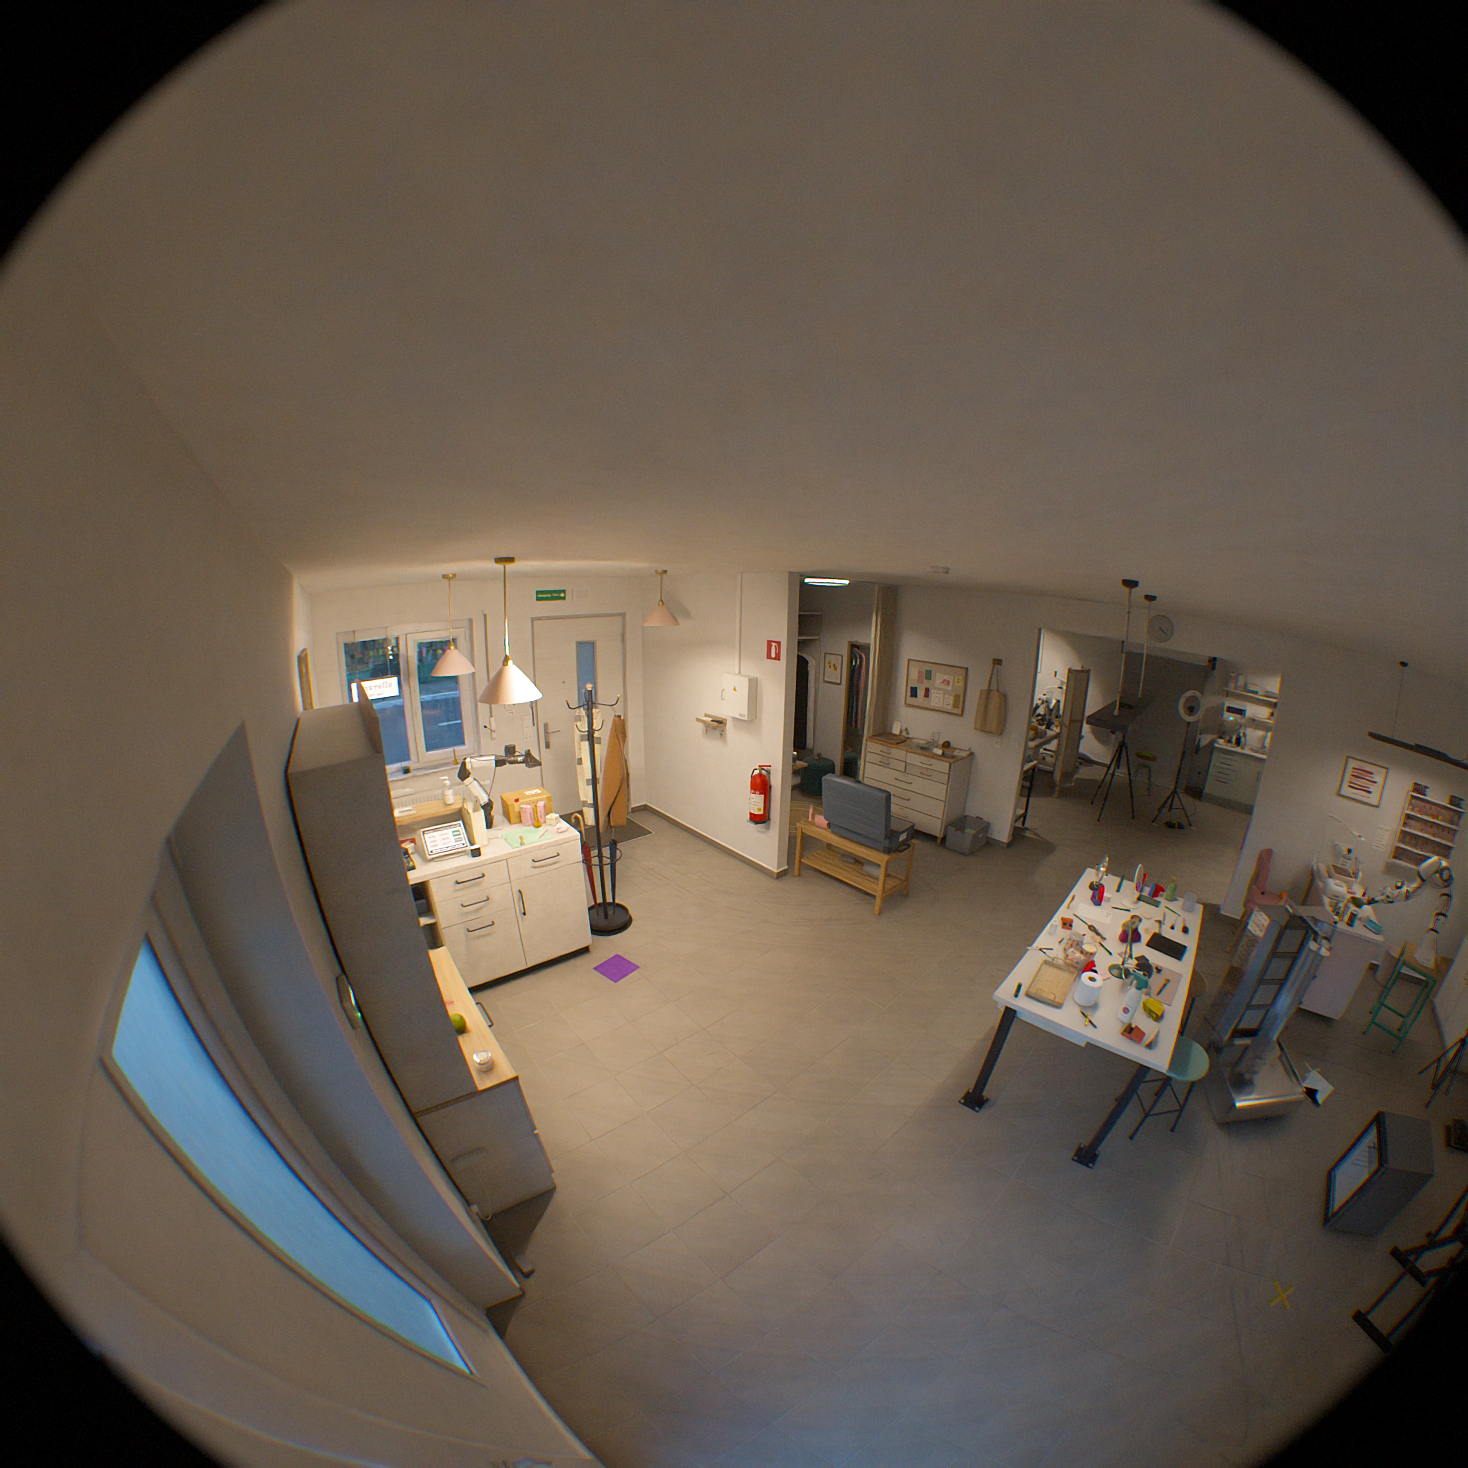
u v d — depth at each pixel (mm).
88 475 111
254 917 654
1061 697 8177
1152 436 355
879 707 5729
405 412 379
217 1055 465
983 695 4931
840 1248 1515
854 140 111
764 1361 1030
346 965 1112
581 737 3571
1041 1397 661
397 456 509
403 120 68
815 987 3192
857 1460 577
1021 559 1640
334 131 56
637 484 832
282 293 144
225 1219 241
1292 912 1792
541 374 353
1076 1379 682
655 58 67
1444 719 1609
